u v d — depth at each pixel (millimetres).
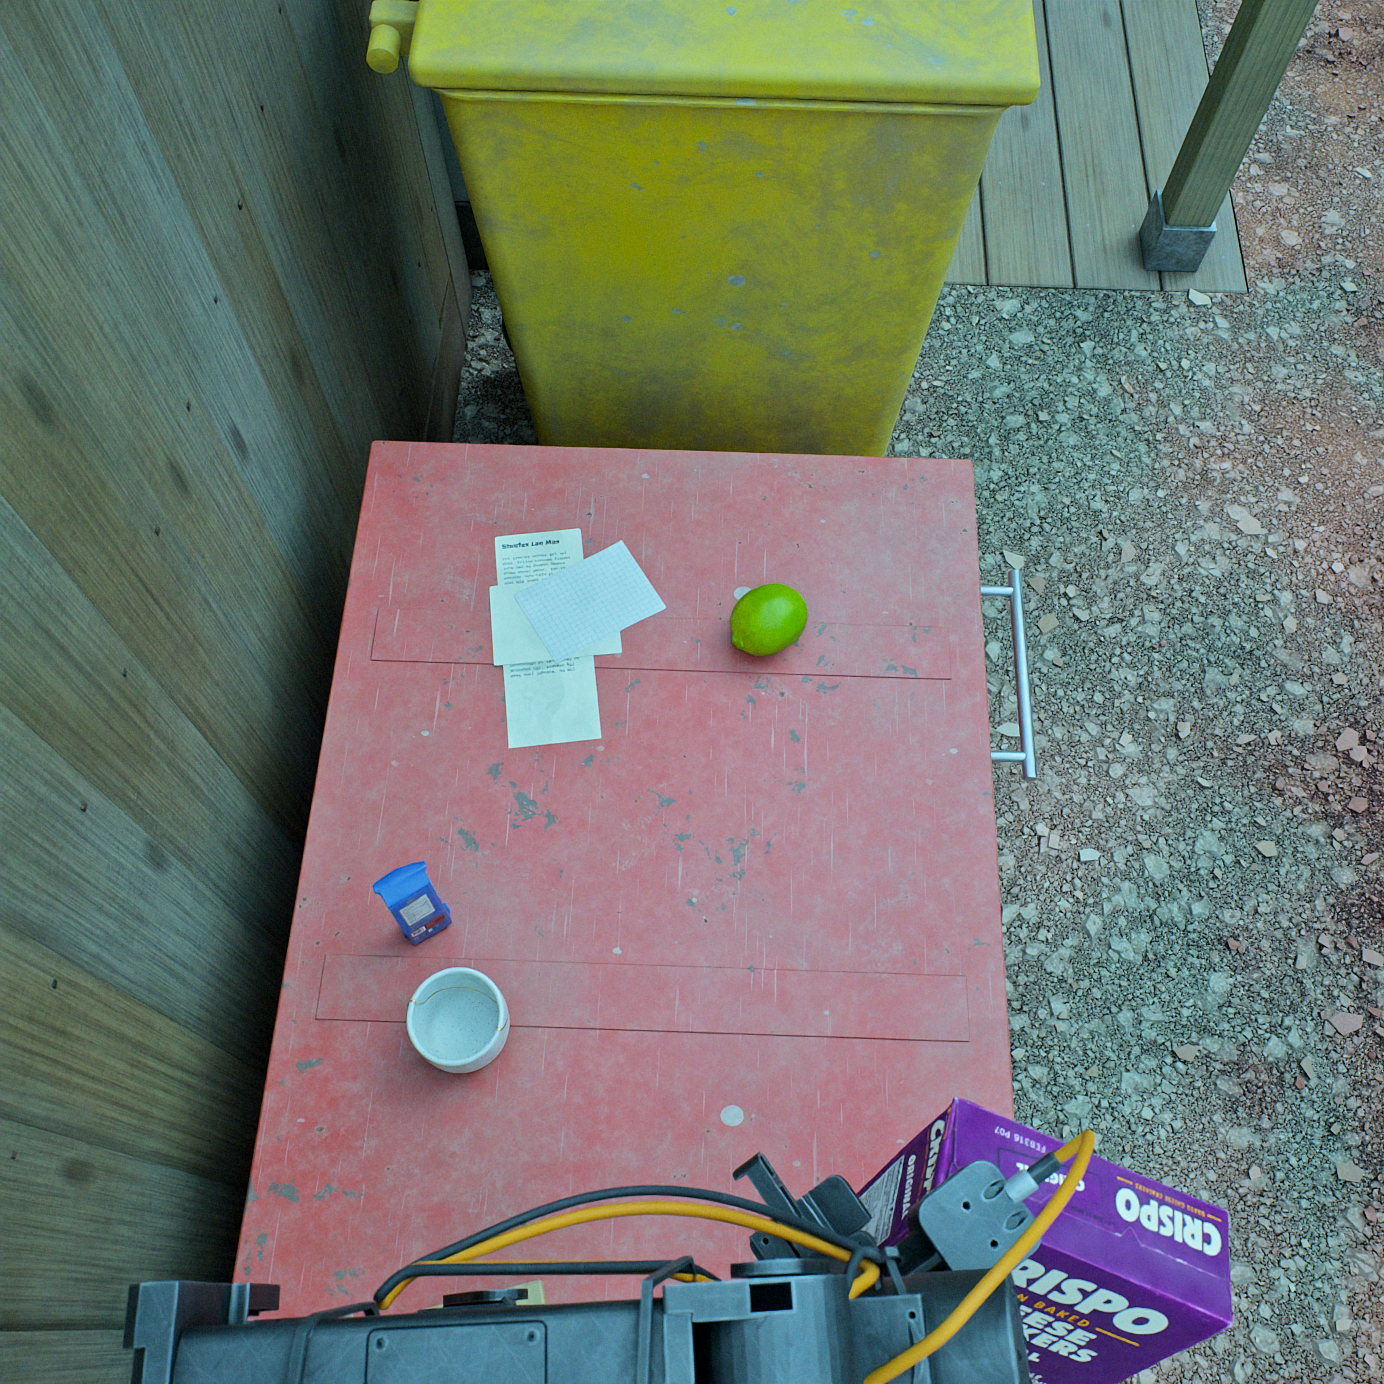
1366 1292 1505
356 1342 502
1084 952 1667
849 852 1066
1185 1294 667
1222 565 1905
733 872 1058
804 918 1043
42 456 783
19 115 741
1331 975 1659
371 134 1482
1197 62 2331
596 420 1481
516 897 1048
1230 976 1655
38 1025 798
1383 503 1950
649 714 1115
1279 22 1729
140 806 938
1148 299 2109
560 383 1418
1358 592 1890
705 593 1164
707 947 1032
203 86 1009
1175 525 1932
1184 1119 1583
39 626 783
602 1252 940
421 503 1201
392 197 1582
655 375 1400
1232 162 1937
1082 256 2142
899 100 1042
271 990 1231
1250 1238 1528
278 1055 995
